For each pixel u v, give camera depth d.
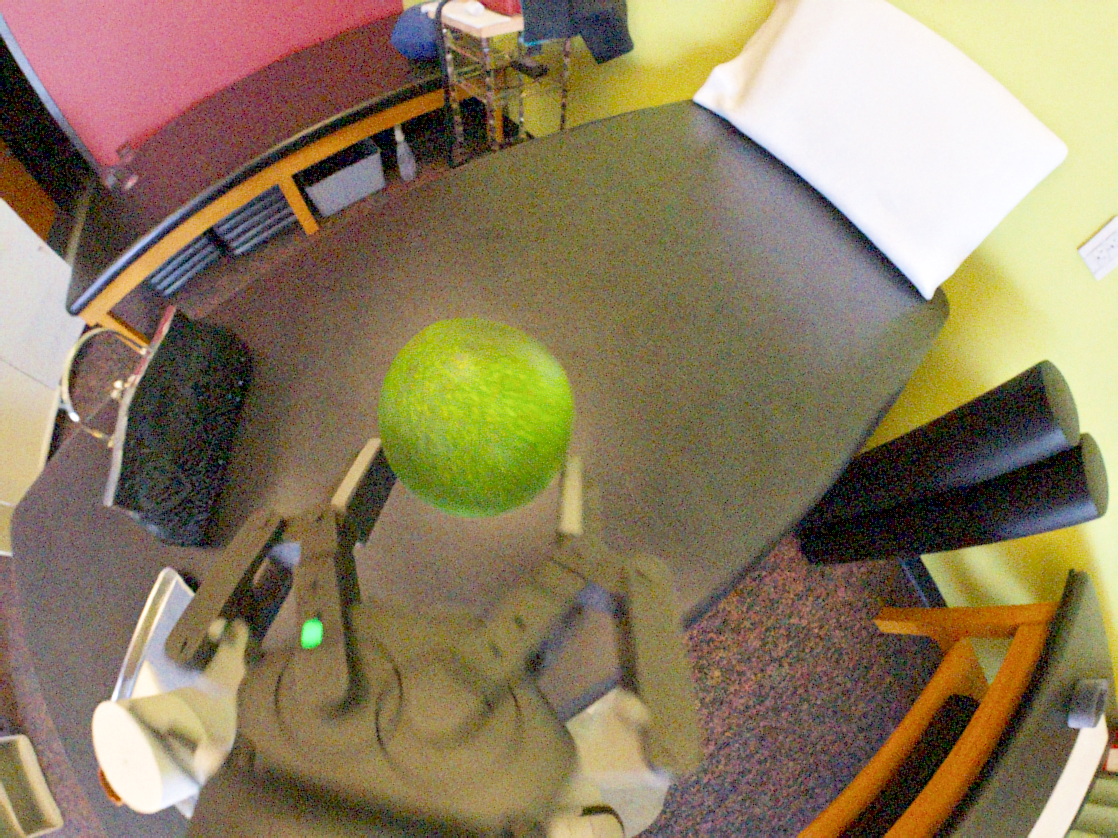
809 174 0.614
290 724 0.063
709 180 0.621
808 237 0.588
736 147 0.673
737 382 0.478
